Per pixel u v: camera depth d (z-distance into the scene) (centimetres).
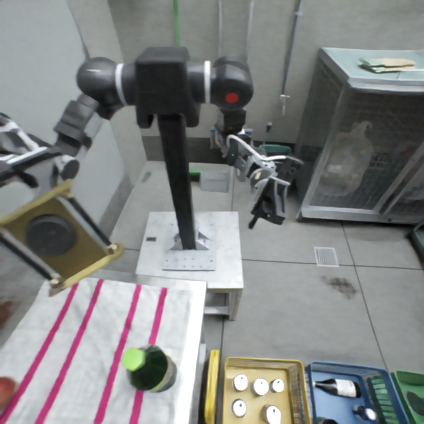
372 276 143.5
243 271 147.4
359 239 163.4
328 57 124.3
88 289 56.7
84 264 27.2
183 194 76.8
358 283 140.5
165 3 130.7
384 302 131.8
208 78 48.5
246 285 141.0
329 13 127.5
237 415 94.2
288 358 113.2
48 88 96.0
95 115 49.9
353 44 137.3
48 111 97.2
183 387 43.4
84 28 114.7
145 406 41.2
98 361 46.0
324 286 139.7
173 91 48.8
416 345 116.6
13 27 81.0
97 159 139.9
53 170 27.6
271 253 156.3
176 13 131.5
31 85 88.0
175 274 95.2
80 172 124.2
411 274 144.0
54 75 98.6
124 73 48.1
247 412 98.2
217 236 108.3
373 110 163.1
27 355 46.6
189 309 54.1
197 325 51.7
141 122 54.2
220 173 211.7
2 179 25.4
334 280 142.2
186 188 74.8
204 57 152.0
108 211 158.6
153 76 46.3
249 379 106.8
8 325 50.6
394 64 105.2
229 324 125.3
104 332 49.9
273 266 149.7
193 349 48.2
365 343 117.1
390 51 134.7
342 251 156.7
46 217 23.1
